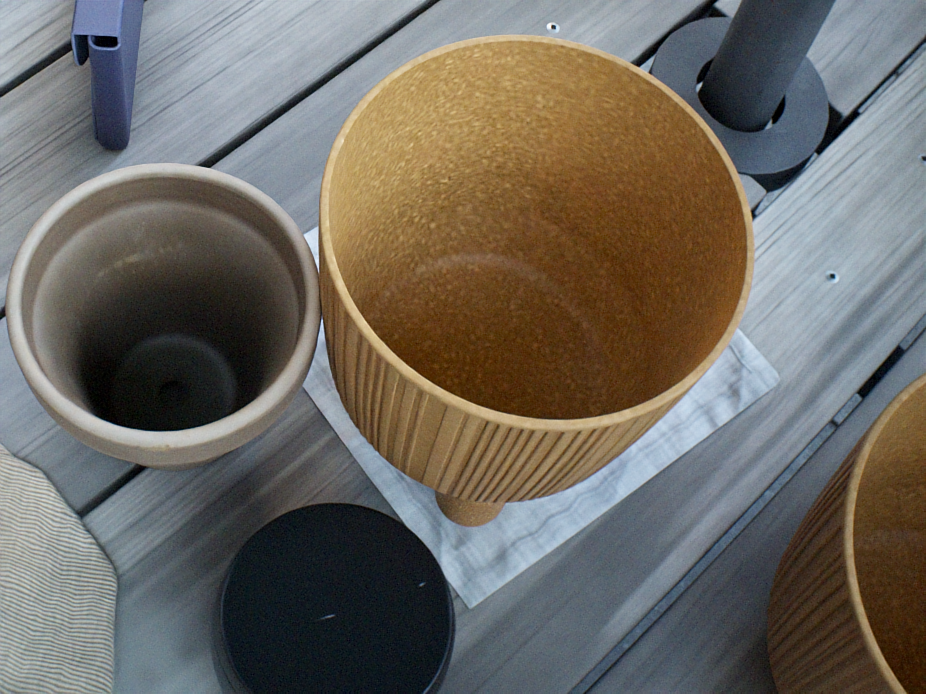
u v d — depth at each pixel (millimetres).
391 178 575
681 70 713
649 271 573
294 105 709
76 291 574
